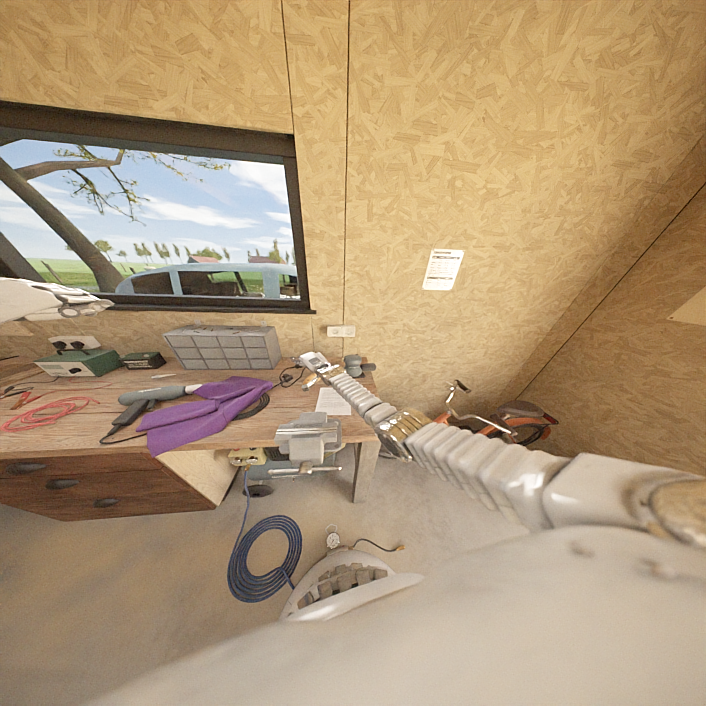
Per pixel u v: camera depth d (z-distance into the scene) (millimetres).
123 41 461
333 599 213
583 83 560
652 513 109
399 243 776
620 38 517
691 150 674
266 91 523
